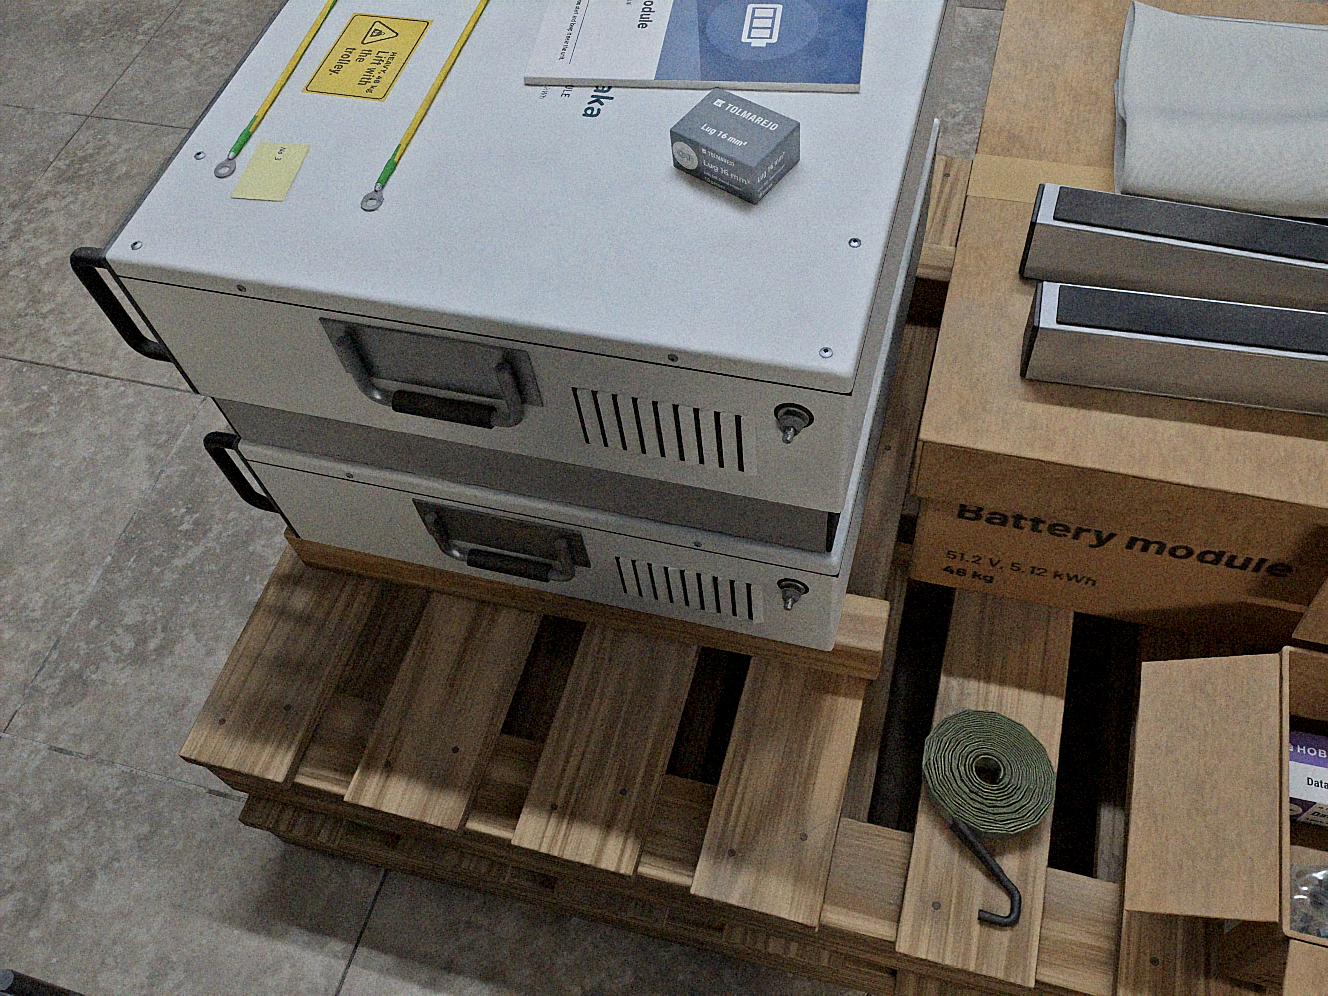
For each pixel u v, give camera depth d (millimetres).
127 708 1186
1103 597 884
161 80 1766
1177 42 935
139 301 707
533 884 962
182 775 1140
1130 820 824
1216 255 761
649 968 1003
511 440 723
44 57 1827
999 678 891
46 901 1083
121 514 1322
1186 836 728
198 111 1716
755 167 627
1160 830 741
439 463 785
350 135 716
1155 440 749
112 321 756
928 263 1055
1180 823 735
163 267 669
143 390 1423
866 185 651
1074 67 954
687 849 858
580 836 853
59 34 1858
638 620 916
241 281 658
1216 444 743
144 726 1173
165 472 1350
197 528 1302
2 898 1089
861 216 638
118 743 1165
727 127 646
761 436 644
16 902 1085
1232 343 714
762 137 639
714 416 640
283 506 904
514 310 623
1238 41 941
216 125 733
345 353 670
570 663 1050
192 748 921
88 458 1372
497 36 757
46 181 1659
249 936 1049
